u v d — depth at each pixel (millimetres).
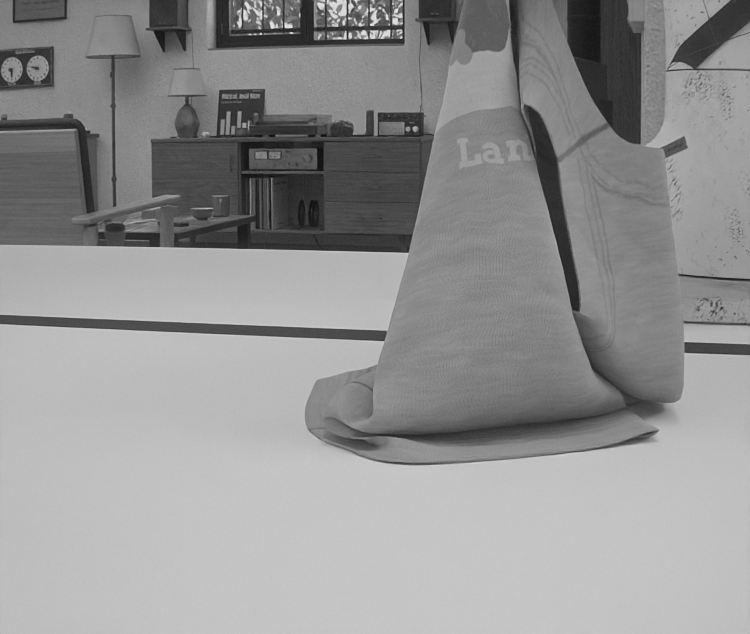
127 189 7837
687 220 790
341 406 424
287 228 7286
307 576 300
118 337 642
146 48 7654
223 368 561
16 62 7867
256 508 355
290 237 7619
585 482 380
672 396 461
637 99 6013
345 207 7027
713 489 369
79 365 566
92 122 7825
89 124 7832
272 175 7563
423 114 7172
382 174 6945
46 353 595
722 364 568
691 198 789
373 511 353
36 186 3545
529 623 270
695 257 783
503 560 311
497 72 426
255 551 318
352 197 7008
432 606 281
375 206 6984
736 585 288
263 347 614
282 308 745
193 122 7390
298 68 7436
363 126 7396
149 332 658
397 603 283
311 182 7509
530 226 416
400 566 307
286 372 553
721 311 682
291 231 7147
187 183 7239
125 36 7325
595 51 5109
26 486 371
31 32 7835
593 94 3723
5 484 373
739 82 762
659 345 447
